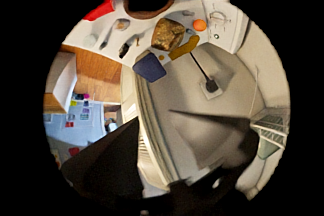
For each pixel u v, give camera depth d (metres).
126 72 0.678
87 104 0.847
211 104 0.340
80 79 0.492
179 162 0.421
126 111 0.579
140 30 0.132
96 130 1.120
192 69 0.398
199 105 0.379
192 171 0.357
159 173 0.354
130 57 0.248
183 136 0.060
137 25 0.105
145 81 0.584
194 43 0.245
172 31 0.134
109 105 1.954
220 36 0.129
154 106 0.559
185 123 0.052
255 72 0.123
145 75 0.315
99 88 1.052
